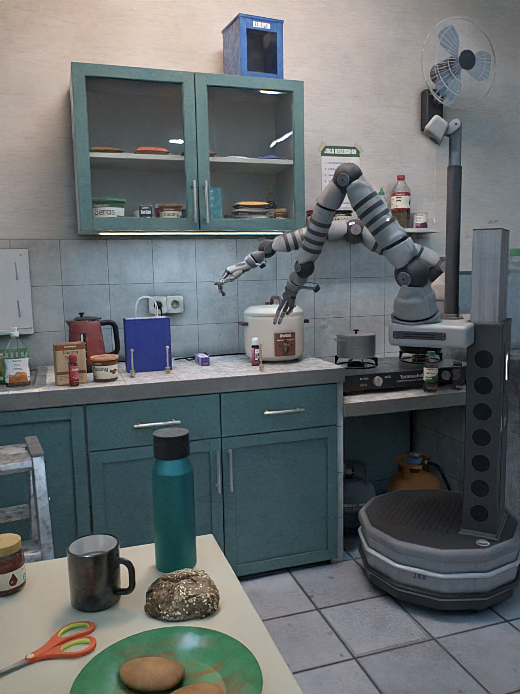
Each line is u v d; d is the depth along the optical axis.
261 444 2.389
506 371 2.218
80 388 2.141
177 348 2.836
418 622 2.142
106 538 0.974
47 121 2.549
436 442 3.129
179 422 2.227
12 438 2.098
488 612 2.195
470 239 3.279
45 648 0.820
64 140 2.578
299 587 2.390
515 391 2.751
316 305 3.033
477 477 2.201
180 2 2.659
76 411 2.148
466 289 3.310
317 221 2.162
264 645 0.829
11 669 0.790
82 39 2.553
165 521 1.014
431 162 3.147
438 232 3.211
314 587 2.388
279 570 2.526
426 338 2.080
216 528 2.371
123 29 2.599
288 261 2.958
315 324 3.044
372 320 3.143
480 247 2.111
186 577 0.936
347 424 3.178
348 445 3.195
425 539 2.209
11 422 2.083
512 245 3.371
